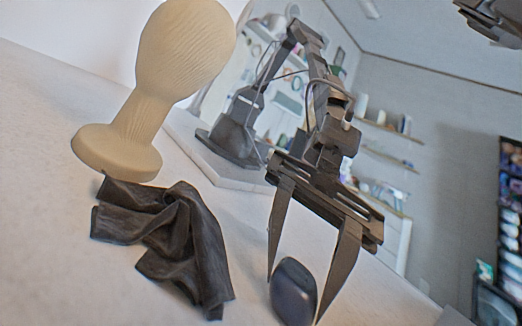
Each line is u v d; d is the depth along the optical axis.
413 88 3.325
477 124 2.724
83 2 0.797
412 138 2.862
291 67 2.753
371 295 0.340
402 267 2.323
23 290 0.141
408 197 2.712
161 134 0.558
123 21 0.884
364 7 2.773
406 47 3.176
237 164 0.566
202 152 0.523
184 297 0.189
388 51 3.597
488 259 2.160
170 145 0.517
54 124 0.348
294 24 0.649
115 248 0.200
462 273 2.200
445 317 0.350
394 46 3.345
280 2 2.648
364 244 0.274
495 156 2.499
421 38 2.788
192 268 0.200
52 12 0.742
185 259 0.216
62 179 0.247
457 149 2.702
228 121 0.641
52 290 0.148
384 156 2.924
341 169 2.787
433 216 2.513
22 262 0.155
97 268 0.176
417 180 2.750
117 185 0.254
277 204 0.278
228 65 1.477
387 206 2.485
